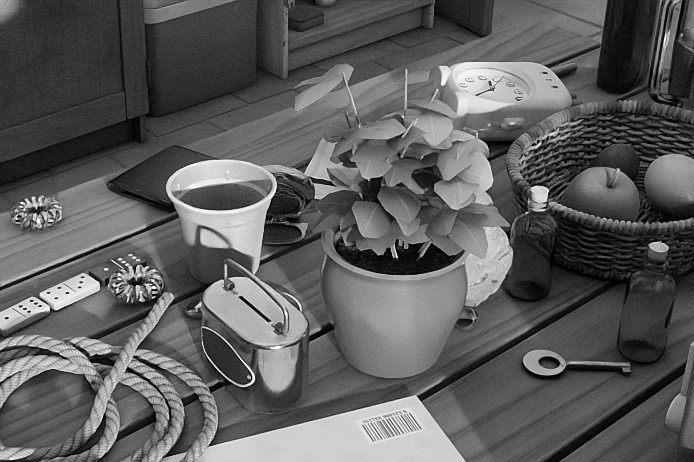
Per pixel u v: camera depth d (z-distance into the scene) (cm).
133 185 123.8
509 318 108.4
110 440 92.1
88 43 272.7
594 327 107.5
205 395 96.7
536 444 94.3
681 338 106.4
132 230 119.2
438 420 96.4
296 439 93.1
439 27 362.7
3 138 266.4
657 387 101.7
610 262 112.4
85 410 96.2
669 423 89.2
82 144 287.8
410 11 356.9
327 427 94.4
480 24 354.1
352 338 98.2
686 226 109.3
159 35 296.7
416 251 99.0
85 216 120.9
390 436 93.7
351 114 141.6
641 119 130.2
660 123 130.1
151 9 292.6
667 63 345.2
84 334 104.6
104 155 290.5
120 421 95.2
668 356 104.2
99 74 278.0
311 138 136.2
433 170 96.2
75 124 278.0
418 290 94.6
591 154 131.1
